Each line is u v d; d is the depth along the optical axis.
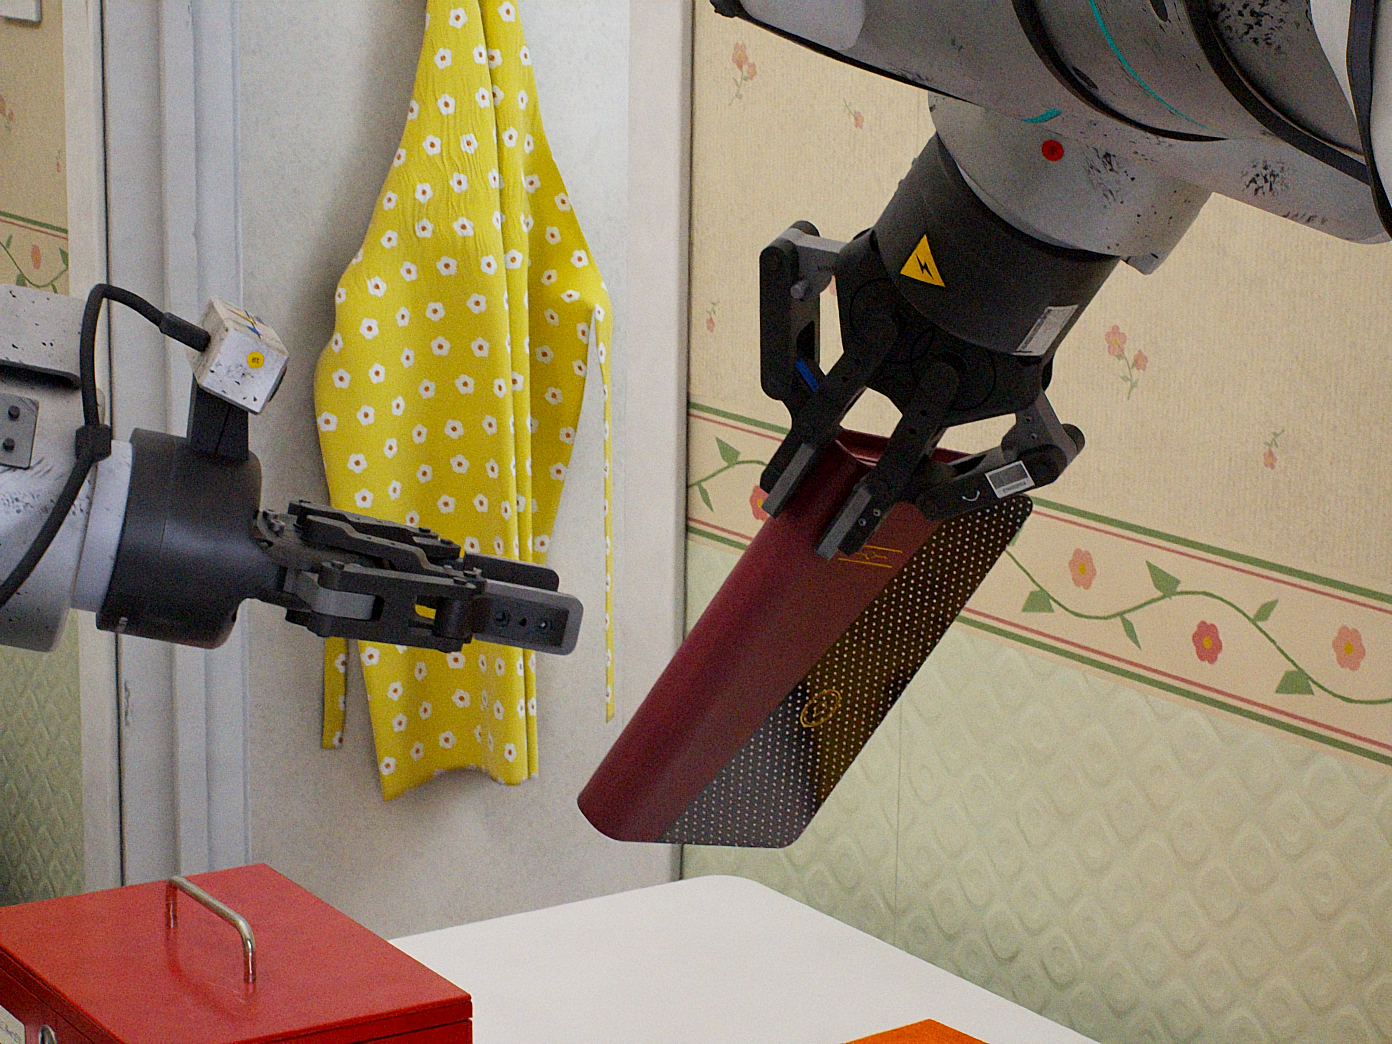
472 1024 1.707
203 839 3.085
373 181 3.238
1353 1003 1.752
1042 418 1.137
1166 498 1.830
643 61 2.184
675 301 2.187
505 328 3.237
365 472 3.222
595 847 3.537
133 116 2.925
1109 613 1.880
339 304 3.195
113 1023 1.657
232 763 3.101
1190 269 1.794
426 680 3.338
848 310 1.146
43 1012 1.723
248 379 1.173
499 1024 1.873
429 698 3.345
